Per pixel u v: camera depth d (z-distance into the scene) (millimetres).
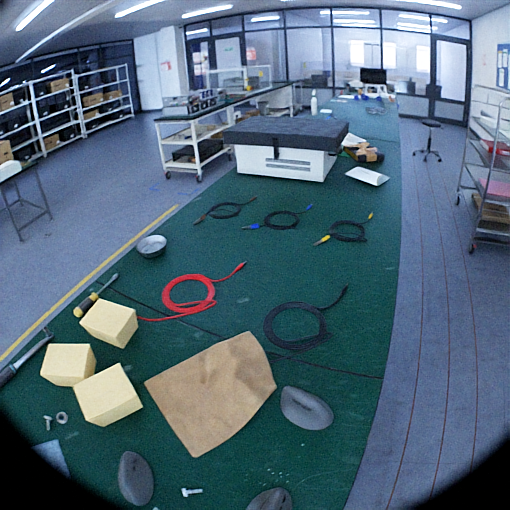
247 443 434
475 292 1651
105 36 6173
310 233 1057
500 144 2096
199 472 372
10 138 6235
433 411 1015
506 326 1328
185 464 385
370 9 5779
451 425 912
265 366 580
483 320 1428
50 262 2226
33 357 558
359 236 1012
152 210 3004
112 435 418
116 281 866
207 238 1067
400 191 1302
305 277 858
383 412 1083
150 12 4744
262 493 328
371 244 971
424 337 1435
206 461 395
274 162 1462
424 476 721
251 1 5151
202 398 524
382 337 637
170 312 755
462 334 1384
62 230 2729
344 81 7885
